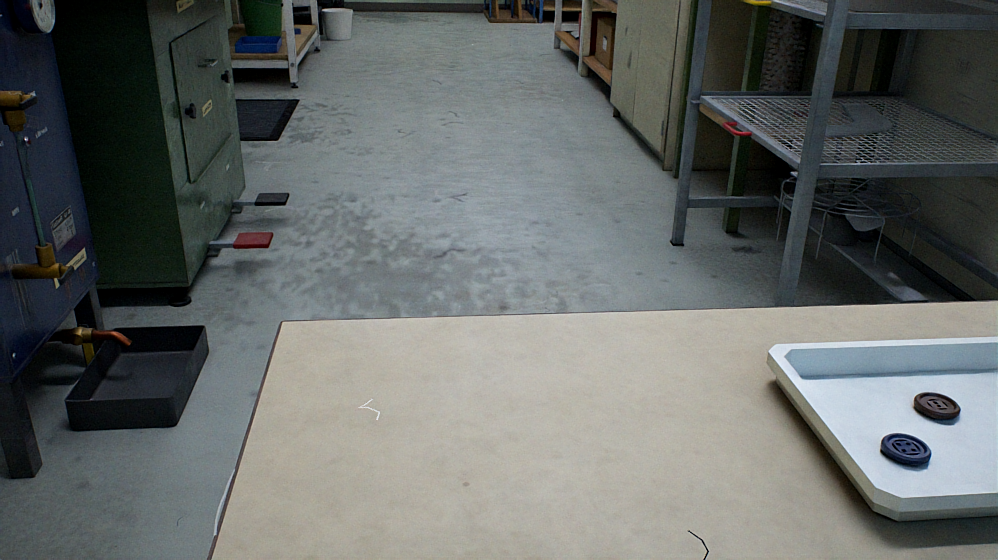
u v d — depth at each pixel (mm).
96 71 1823
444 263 2381
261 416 340
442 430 334
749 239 2612
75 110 1853
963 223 2217
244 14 4812
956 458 321
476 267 2361
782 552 276
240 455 317
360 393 357
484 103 4259
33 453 1469
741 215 2812
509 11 7512
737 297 2222
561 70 5143
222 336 1958
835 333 418
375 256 2415
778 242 2594
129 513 1394
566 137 3686
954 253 2176
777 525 287
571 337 408
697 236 2624
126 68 1827
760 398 361
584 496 299
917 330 424
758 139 1947
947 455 323
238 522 282
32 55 1481
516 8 7145
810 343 375
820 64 1600
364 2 7496
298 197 2869
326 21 5956
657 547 276
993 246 2103
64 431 1600
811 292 2263
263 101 4155
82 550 1314
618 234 2623
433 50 5700
